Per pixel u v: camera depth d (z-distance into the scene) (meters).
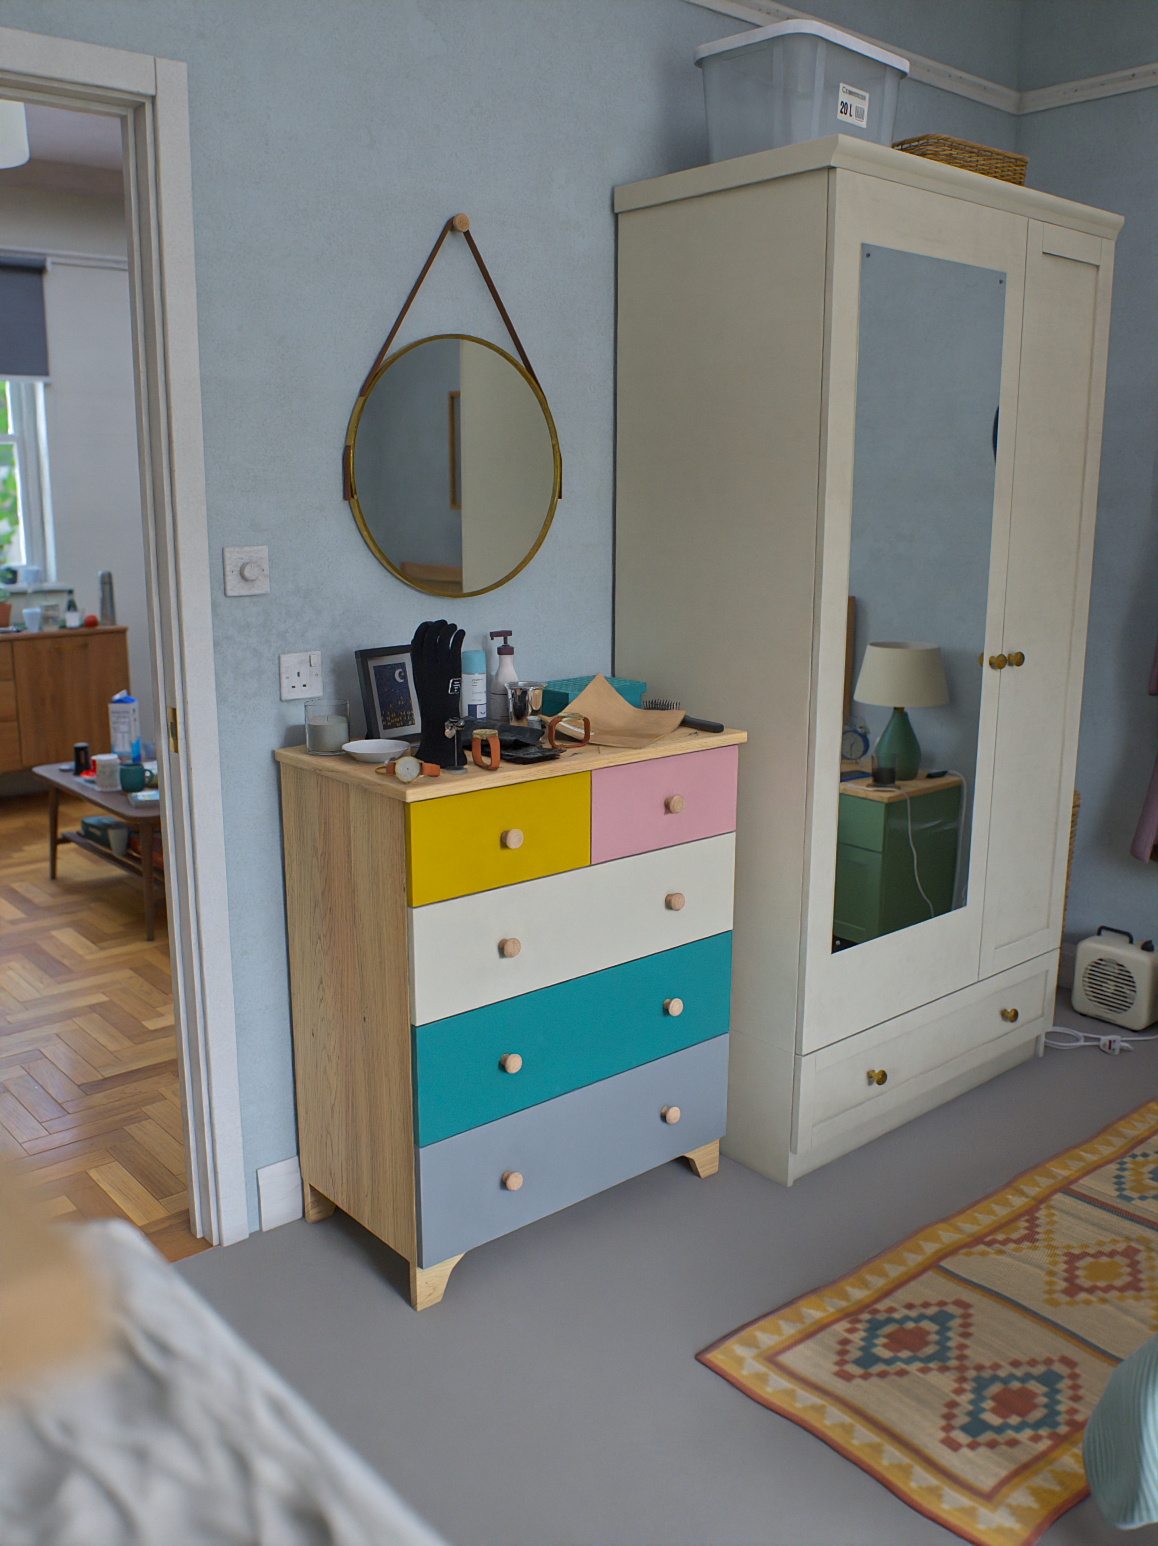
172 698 2.283
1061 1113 3.038
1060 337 2.842
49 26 1.951
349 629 2.473
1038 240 2.717
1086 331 2.908
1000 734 2.925
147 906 4.180
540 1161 2.411
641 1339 2.229
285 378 2.304
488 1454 1.955
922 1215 2.612
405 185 2.391
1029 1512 1.821
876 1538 1.789
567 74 2.581
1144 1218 2.582
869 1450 1.950
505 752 2.291
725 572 2.616
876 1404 2.056
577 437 2.751
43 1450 0.729
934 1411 2.038
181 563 2.219
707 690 2.699
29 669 5.719
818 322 2.359
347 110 2.292
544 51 2.537
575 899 2.359
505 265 2.563
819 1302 2.318
